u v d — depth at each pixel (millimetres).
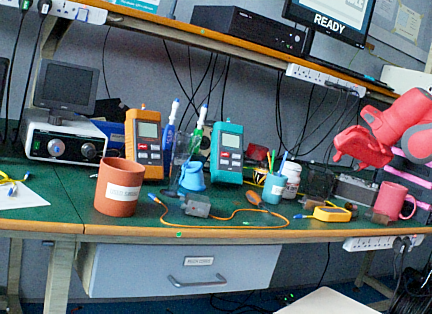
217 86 1616
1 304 1245
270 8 1632
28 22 1215
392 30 2015
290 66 1309
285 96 1790
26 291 1450
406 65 2144
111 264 753
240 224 864
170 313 1687
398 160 1351
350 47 1901
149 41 1433
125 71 1422
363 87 1484
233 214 909
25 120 954
